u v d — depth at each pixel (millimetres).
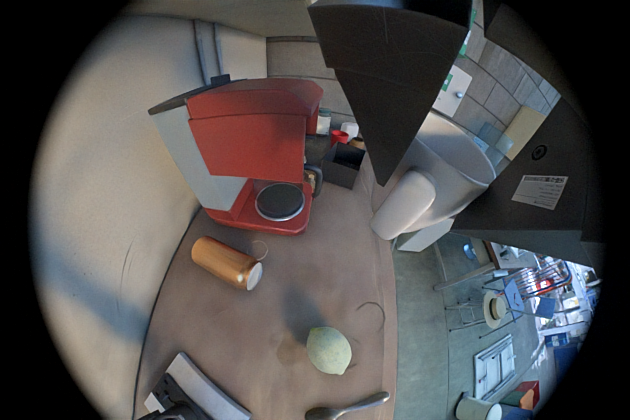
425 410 505
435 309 1058
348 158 587
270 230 357
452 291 1161
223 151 181
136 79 94
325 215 432
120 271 148
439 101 500
